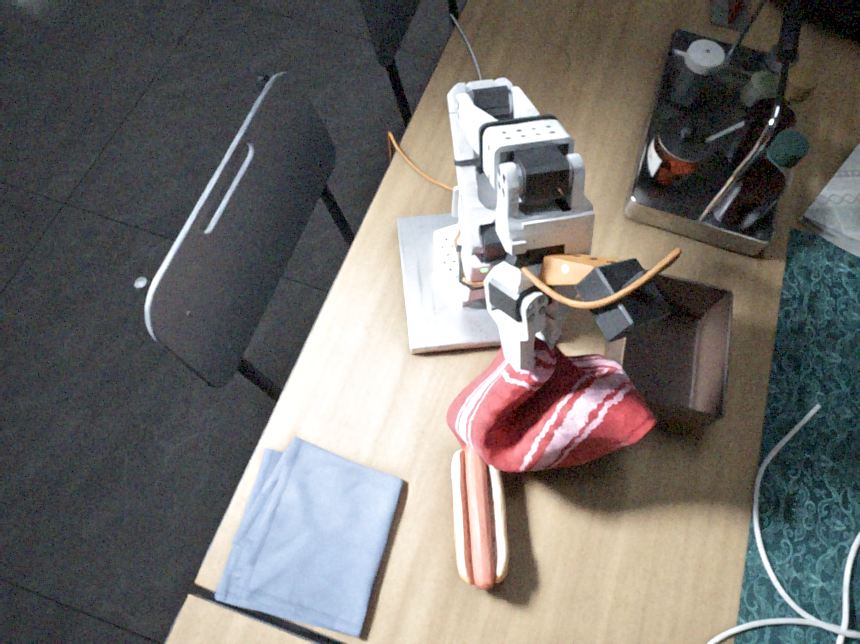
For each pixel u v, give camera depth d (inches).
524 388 19.66
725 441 24.92
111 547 49.53
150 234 60.95
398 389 25.23
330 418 24.64
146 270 59.38
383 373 25.47
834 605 22.61
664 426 24.37
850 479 24.48
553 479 24.04
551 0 34.51
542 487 23.91
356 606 21.71
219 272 27.19
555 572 22.71
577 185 15.35
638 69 32.72
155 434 53.23
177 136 65.77
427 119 30.82
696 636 22.06
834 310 27.44
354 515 23.05
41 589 48.13
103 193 62.60
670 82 32.20
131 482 51.58
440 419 24.81
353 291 26.90
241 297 29.05
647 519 23.59
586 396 19.53
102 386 54.71
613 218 28.94
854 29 33.50
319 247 61.14
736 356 26.42
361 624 21.50
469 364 25.78
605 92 32.00
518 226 15.63
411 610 22.01
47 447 52.43
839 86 32.83
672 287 24.98
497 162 15.67
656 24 34.10
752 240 27.21
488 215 21.07
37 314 57.15
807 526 23.69
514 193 15.14
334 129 66.99
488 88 19.12
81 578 48.55
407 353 25.86
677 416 22.97
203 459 52.56
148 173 63.77
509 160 16.01
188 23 72.25
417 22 73.80
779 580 22.88
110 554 49.32
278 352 56.63
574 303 14.92
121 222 61.36
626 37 33.62
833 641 22.14
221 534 22.76
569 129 30.94
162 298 24.25
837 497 24.17
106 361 55.63
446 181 29.39
